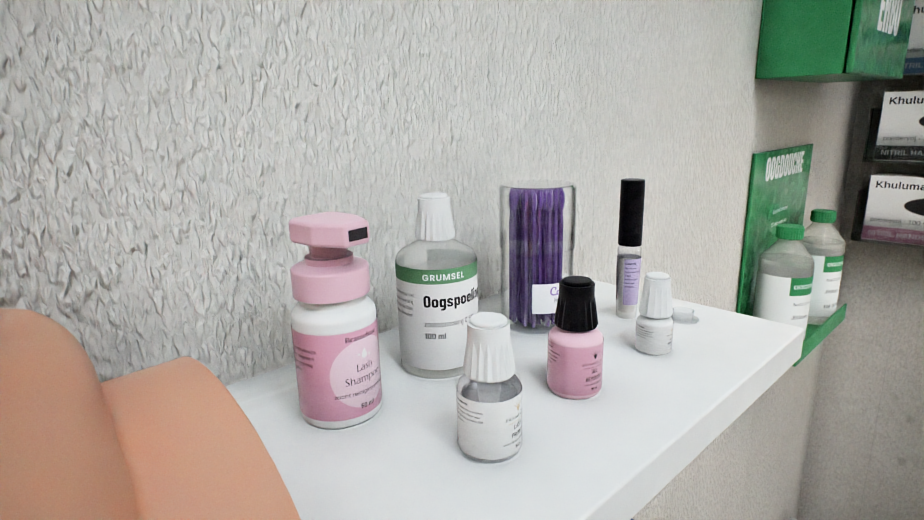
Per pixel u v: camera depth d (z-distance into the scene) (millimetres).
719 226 740
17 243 234
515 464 230
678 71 595
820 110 957
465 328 303
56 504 117
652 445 241
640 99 552
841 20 655
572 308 272
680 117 615
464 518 200
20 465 116
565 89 468
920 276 1094
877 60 729
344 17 319
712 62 647
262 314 315
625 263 375
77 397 142
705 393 283
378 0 332
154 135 262
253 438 172
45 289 243
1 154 225
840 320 933
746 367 310
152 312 275
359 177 344
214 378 187
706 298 750
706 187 692
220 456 164
